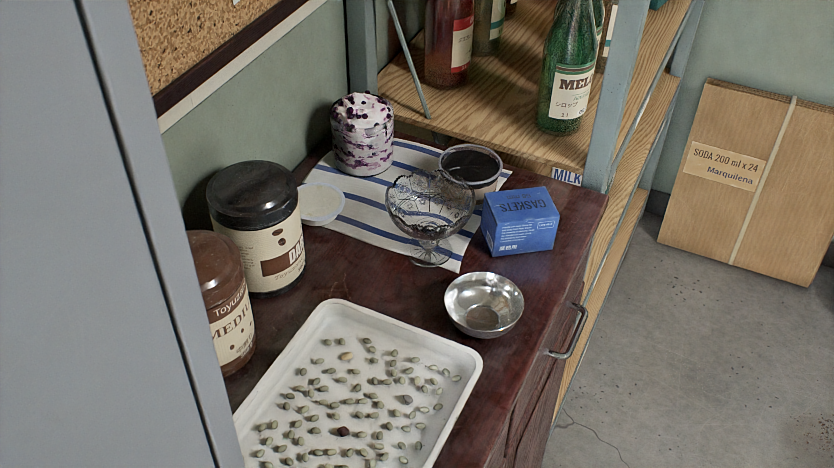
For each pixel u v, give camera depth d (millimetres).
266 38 1049
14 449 296
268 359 952
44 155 264
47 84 256
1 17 233
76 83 267
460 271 1068
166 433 392
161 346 364
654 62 1443
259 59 1047
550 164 1227
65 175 276
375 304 1020
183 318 374
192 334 385
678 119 2264
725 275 2306
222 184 957
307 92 1194
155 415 378
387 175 1214
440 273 1064
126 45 283
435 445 836
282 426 881
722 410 1961
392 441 870
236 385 923
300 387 909
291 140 1195
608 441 1888
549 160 1223
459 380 933
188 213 1009
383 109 1167
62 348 302
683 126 2271
